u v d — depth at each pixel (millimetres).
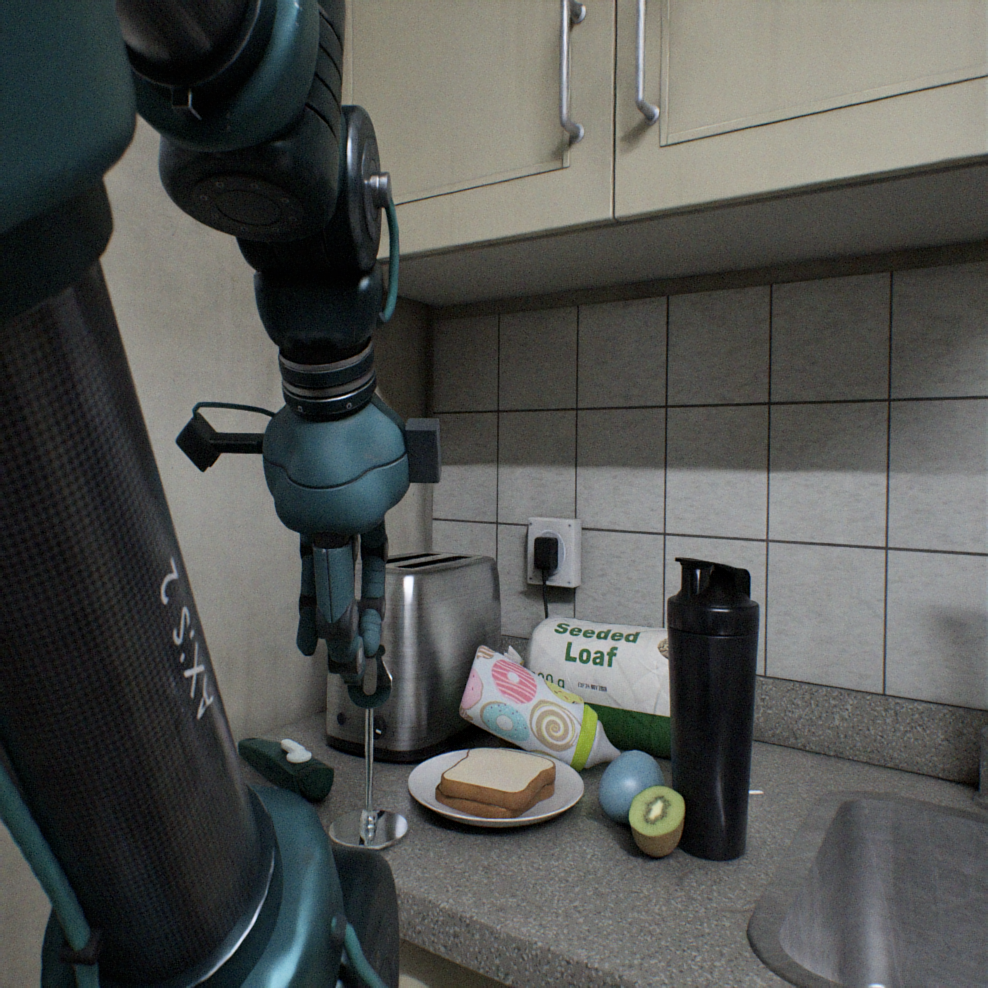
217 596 1061
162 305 984
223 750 266
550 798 880
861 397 1035
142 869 246
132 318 950
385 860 406
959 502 975
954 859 869
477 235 1016
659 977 590
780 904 689
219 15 283
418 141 1068
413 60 1072
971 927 858
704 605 762
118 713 218
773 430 1097
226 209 369
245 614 1101
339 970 337
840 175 778
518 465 1326
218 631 1063
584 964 607
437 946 685
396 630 989
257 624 1119
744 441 1119
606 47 915
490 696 958
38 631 196
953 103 724
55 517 187
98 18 159
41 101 146
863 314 1033
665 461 1184
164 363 988
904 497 1009
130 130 173
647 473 1200
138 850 242
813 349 1068
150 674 223
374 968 365
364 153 435
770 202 836
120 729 221
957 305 975
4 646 195
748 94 826
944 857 874
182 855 253
